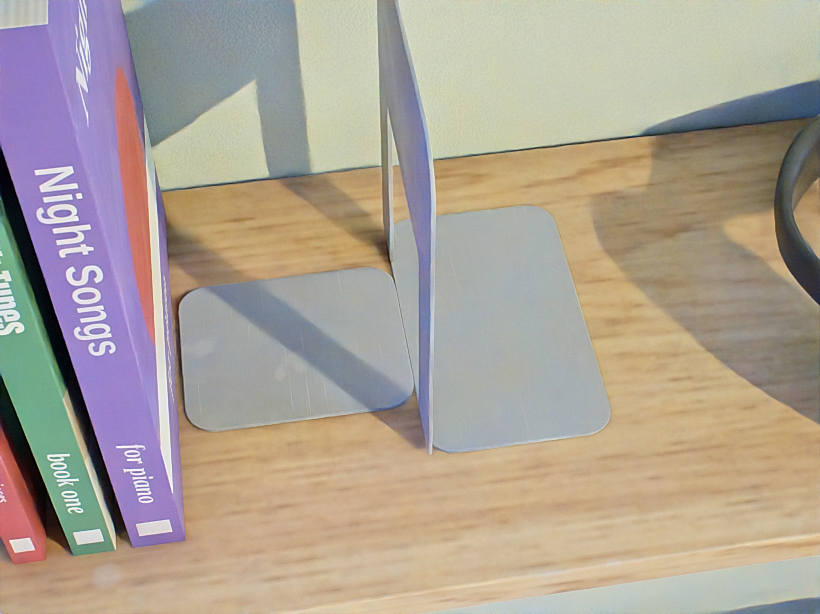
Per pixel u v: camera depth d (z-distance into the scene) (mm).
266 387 566
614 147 655
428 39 597
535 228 621
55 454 467
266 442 552
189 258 612
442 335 583
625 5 599
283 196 635
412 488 538
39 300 422
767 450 549
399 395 564
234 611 506
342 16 580
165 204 633
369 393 564
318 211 630
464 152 654
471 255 611
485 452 548
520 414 558
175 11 564
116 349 428
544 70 621
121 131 473
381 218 627
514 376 570
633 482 540
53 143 359
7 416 481
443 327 586
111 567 517
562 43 611
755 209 629
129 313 427
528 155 651
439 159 655
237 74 595
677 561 523
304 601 508
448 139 646
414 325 586
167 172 634
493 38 602
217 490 538
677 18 610
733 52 631
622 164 648
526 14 594
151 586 512
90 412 451
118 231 425
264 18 574
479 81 620
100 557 520
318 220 626
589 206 631
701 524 528
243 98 606
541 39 607
